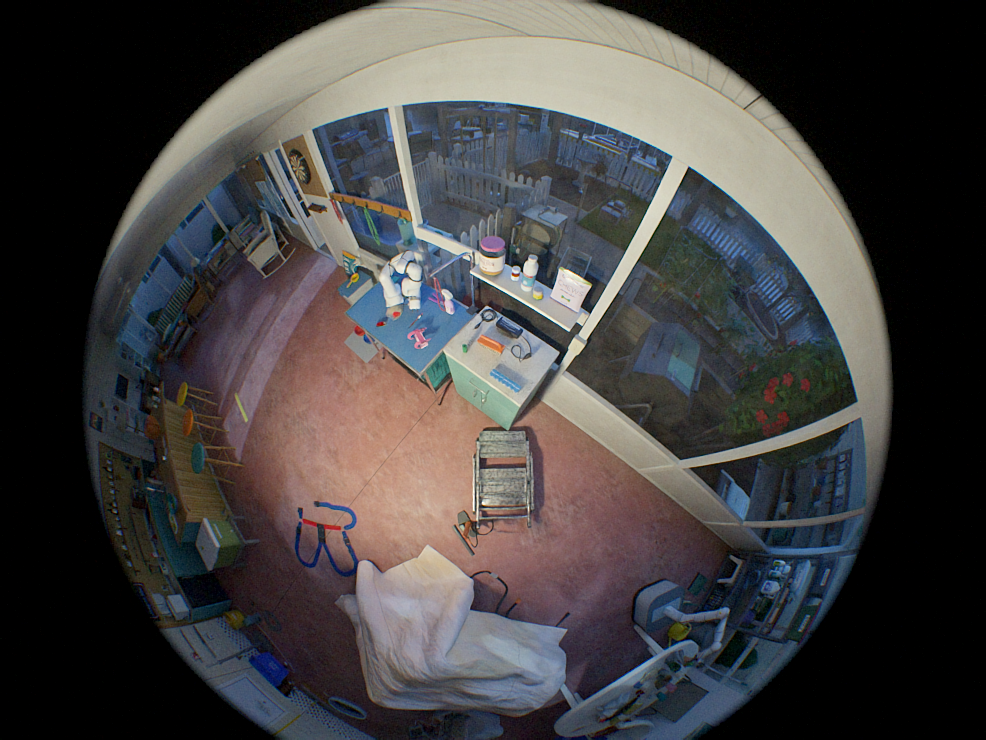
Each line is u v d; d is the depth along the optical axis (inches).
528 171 153.73
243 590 54.07
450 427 86.86
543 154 168.84
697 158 10.74
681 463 57.47
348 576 66.74
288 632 50.65
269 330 101.68
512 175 94.52
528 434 86.38
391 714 37.08
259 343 99.07
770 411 34.74
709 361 76.12
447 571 69.75
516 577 69.58
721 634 22.55
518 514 77.26
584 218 129.35
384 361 95.04
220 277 126.80
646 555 70.13
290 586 61.22
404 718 36.69
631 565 69.21
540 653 46.47
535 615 64.01
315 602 60.39
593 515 76.68
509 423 73.63
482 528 75.57
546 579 69.11
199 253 117.88
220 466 75.72
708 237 131.75
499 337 59.20
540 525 75.93
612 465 82.57
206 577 43.23
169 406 58.64
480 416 88.31
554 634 60.23
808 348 22.28
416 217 49.38
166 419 52.17
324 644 52.17
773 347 107.33
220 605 38.43
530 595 67.04
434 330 63.36
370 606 45.66
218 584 48.13
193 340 103.21
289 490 76.21
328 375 92.88
